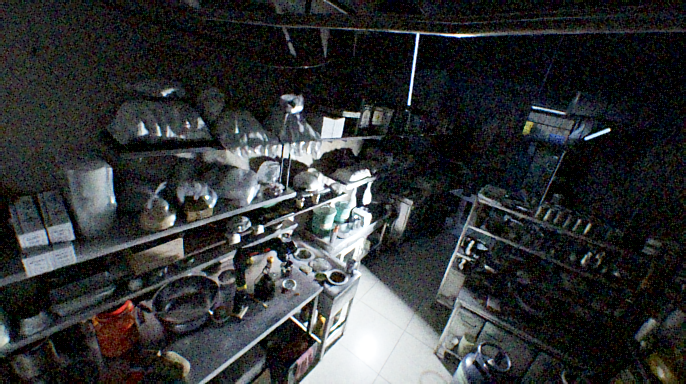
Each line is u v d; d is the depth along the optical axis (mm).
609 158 3413
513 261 2496
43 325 826
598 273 2089
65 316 890
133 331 1163
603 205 3675
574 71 3225
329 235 2604
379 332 2535
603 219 3505
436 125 4403
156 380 1058
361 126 2336
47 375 986
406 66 3311
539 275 2453
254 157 1812
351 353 2261
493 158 5923
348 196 3218
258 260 1992
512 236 2401
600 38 2462
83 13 884
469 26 313
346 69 2321
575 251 2143
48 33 829
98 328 1125
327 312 1939
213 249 1440
